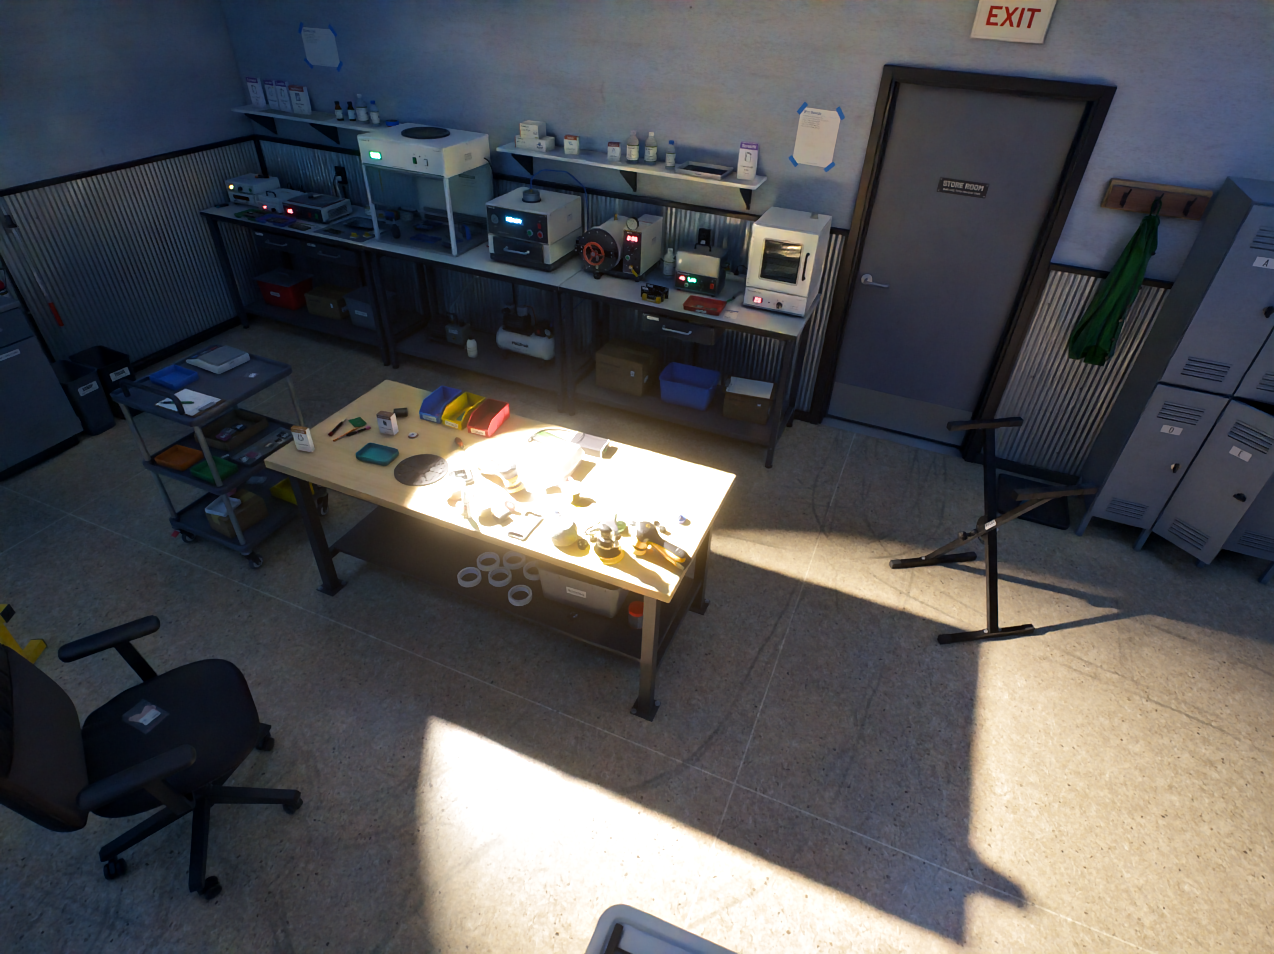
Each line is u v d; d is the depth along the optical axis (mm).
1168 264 3536
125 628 2282
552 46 4133
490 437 3124
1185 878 2465
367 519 3471
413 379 5020
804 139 3874
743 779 2693
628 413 4773
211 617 3217
